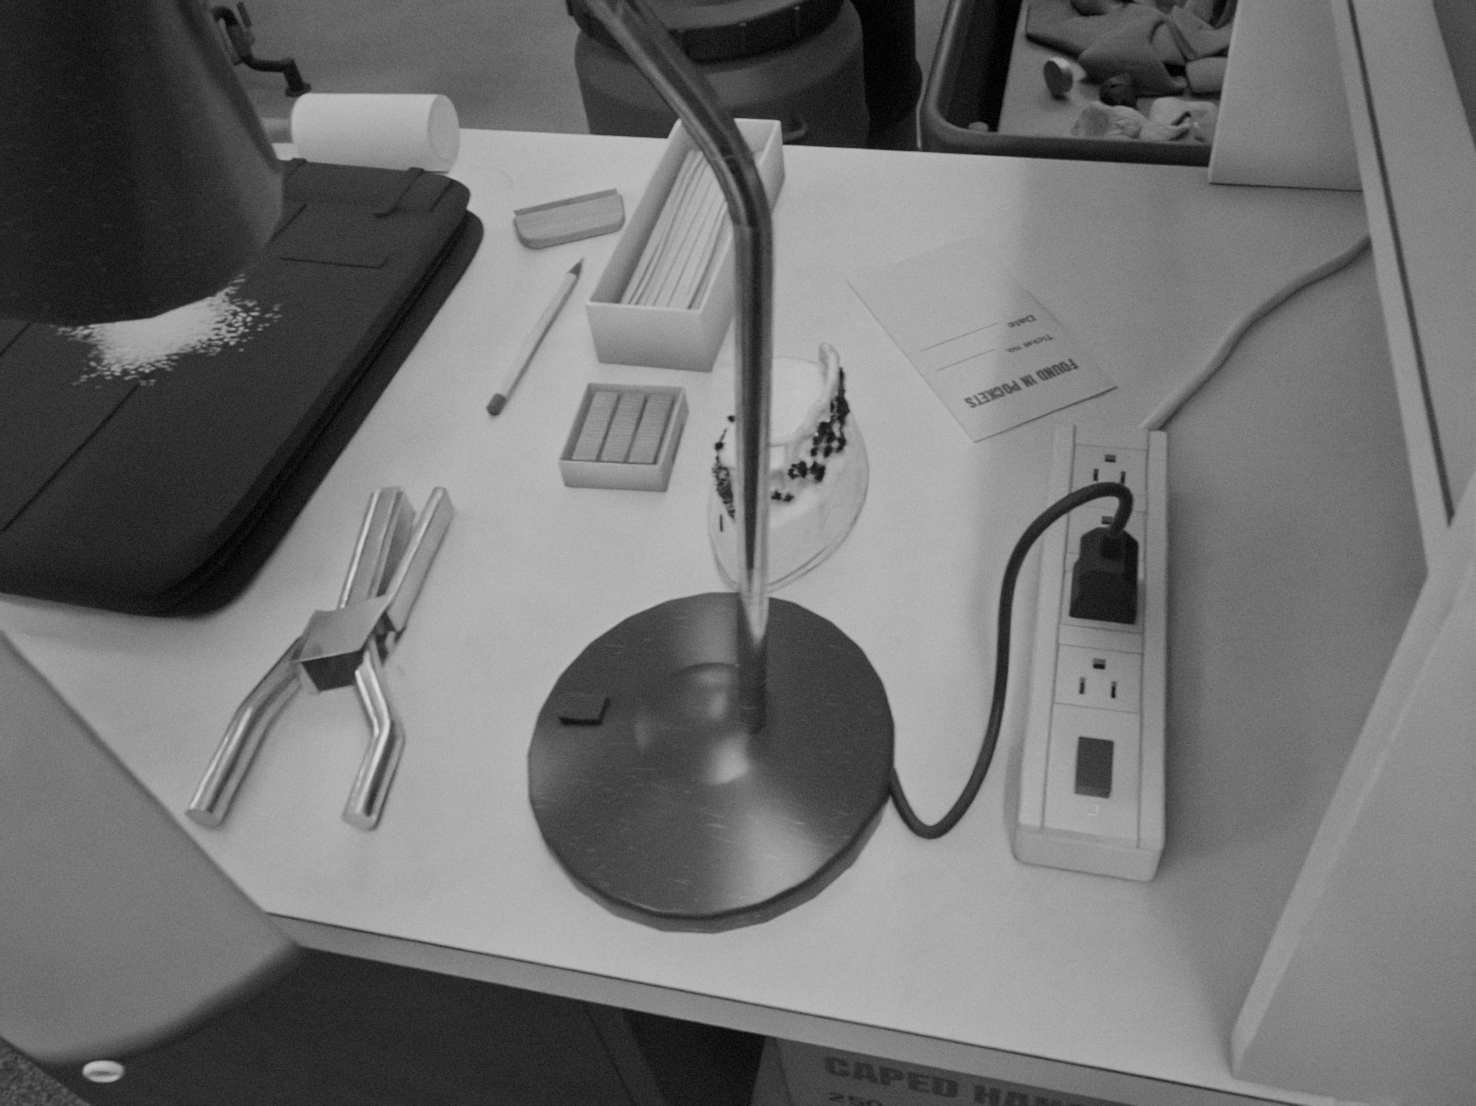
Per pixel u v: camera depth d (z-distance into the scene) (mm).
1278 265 763
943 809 526
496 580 631
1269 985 395
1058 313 746
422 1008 602
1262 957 474
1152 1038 457
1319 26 740
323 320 728
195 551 608
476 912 509
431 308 778
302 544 657
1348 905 345
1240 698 554
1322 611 583
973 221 817
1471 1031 382
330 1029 659
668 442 665
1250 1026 419
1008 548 623
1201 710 551
